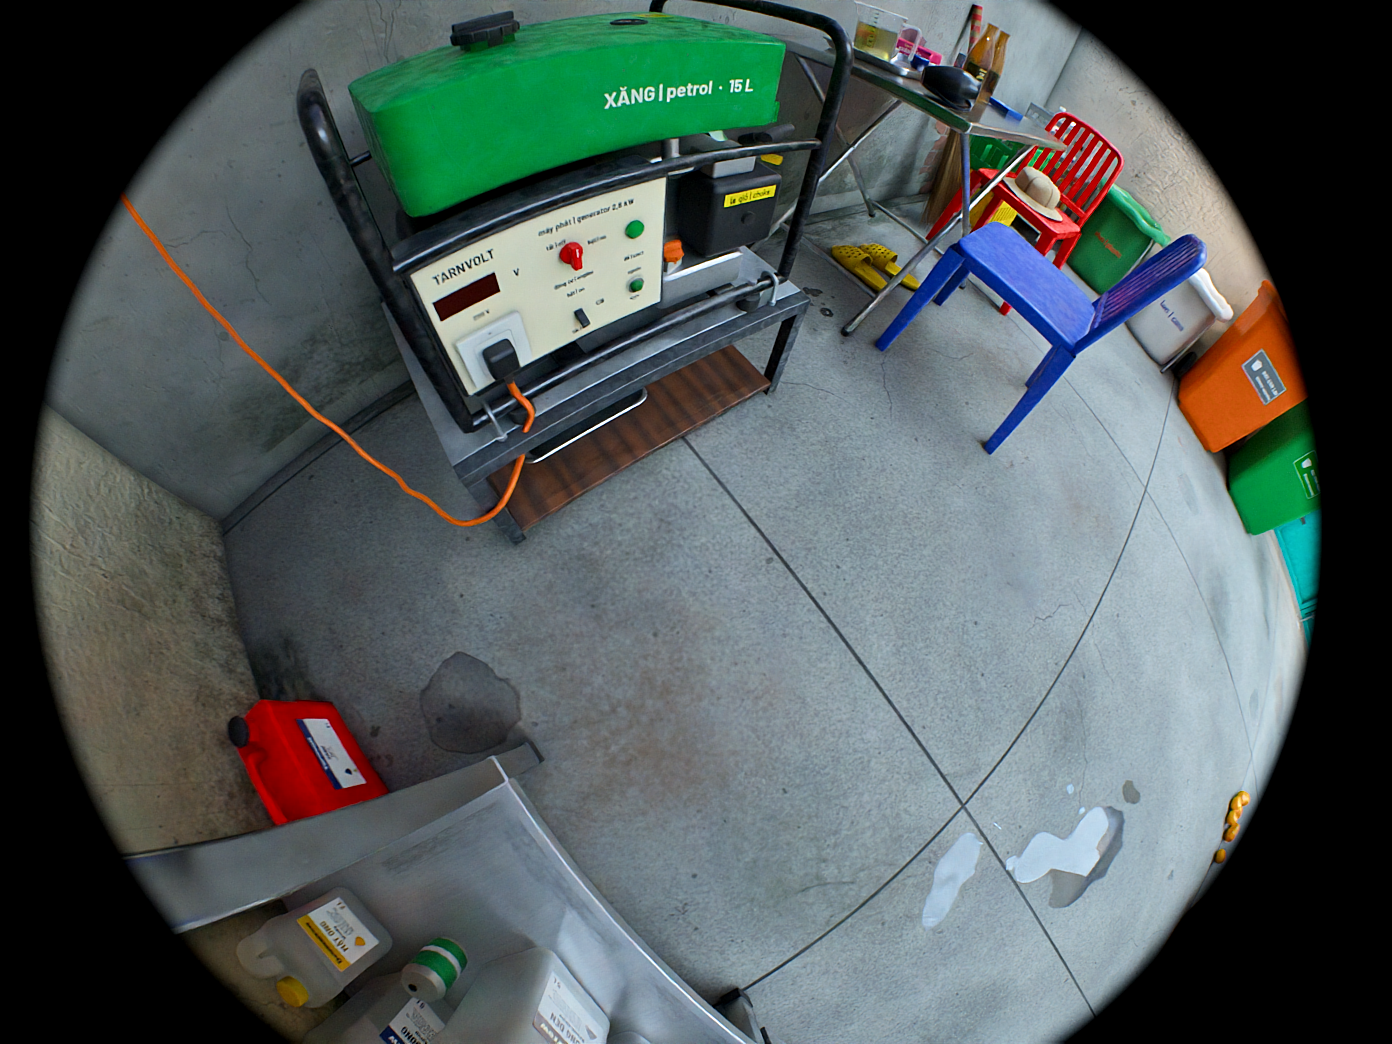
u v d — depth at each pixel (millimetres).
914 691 813
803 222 609
